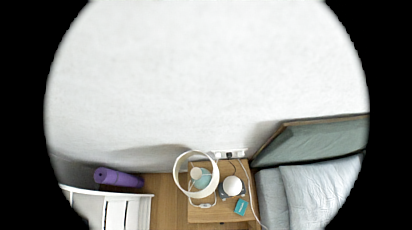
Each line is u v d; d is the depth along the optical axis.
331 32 0.219
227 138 0.671
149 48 0.247
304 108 0.455
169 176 1.471
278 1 0.184
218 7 0.193
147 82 0.323
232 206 0.859
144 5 0.184
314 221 0.652
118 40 0.227
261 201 0.903
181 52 0.259
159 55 0.262
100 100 0.371
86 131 0.547
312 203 0.697
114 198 0.935
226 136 0.647
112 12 0.185
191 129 0.563
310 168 0.817
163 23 0.210
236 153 0.892
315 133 0.468
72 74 0.280
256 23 0.215
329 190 0.709
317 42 0.241
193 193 0.572
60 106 0.381
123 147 0.737
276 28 0.221
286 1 0.182
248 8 0.194
